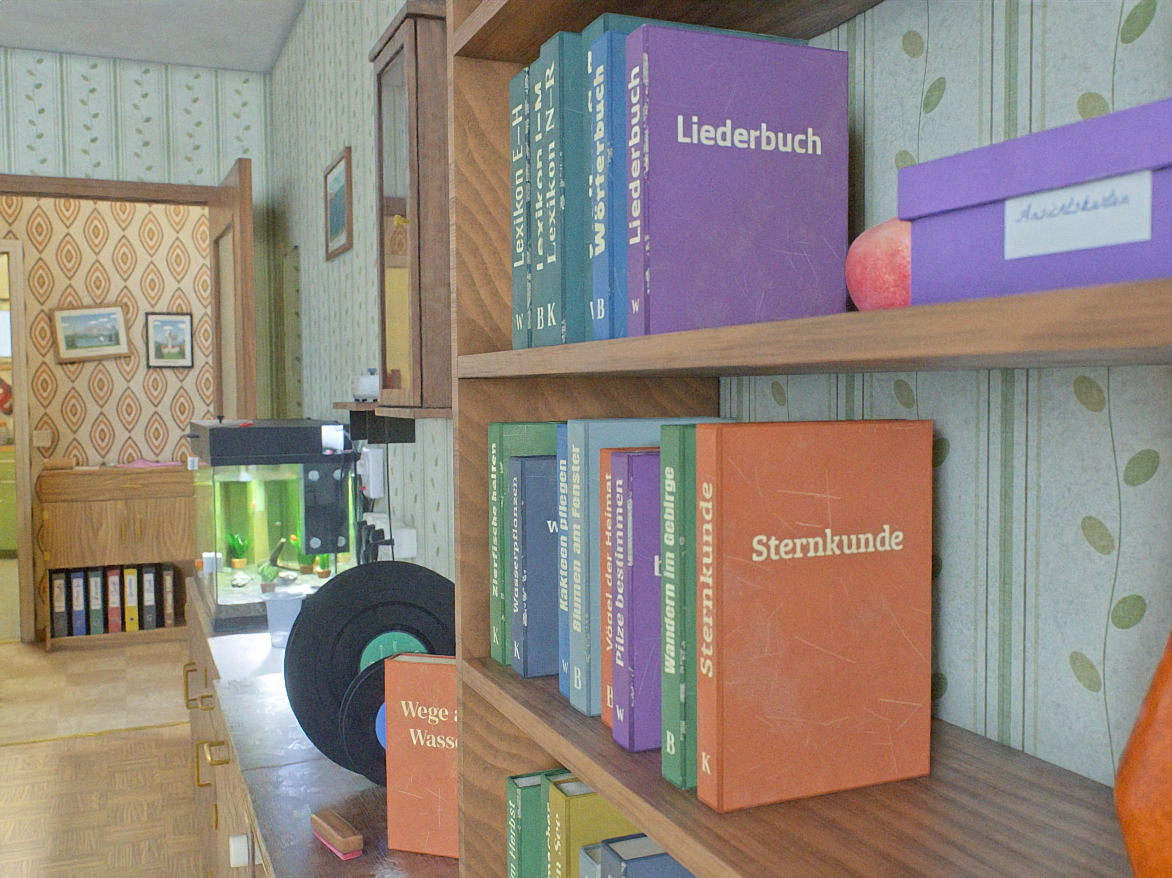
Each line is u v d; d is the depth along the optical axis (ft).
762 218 2.420
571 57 2.671
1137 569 2.156
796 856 1.901
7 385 27.236
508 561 3.215
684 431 2.182
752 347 1.743
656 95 2.307
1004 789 2.208
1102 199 1.419
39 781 11.833
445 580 5.265
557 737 2.590
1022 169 1.517
